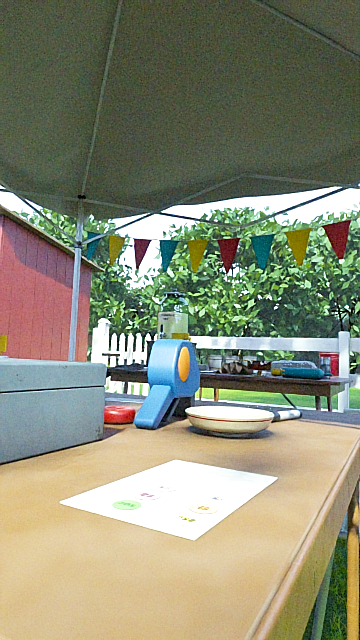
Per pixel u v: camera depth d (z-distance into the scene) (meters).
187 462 0.402
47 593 0.175
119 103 2.259
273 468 0.397
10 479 0.330
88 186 3.001
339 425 0.699
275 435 0.578
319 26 1.685
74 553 0.212
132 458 0.414
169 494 0.305
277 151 2.247
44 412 0.414
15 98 1.978
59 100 2.134
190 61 1.870
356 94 1.915
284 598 0.189
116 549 0.218
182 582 0.188
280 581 0.198
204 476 0.356
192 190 2.748
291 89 1.917
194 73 1.909
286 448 0.493
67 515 0.261
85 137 2.531
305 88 1.908
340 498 0.369
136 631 0.153
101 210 3.088
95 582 0.185
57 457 0.406
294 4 1.571
